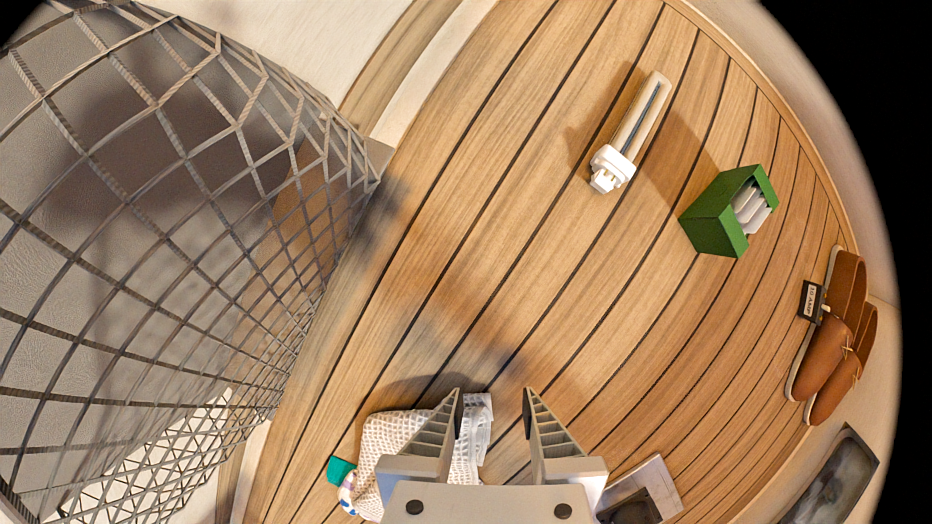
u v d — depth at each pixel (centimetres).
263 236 10.4
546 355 28.6
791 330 16.0
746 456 22.8
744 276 18.0
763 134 9.9
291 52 11.2
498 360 30.3
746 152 12.6
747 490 23.6
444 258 28.4
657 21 10.0
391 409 36.0
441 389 33.2
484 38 18.7
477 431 32.8
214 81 8.9
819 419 12.4
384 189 27.6
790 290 14.8
